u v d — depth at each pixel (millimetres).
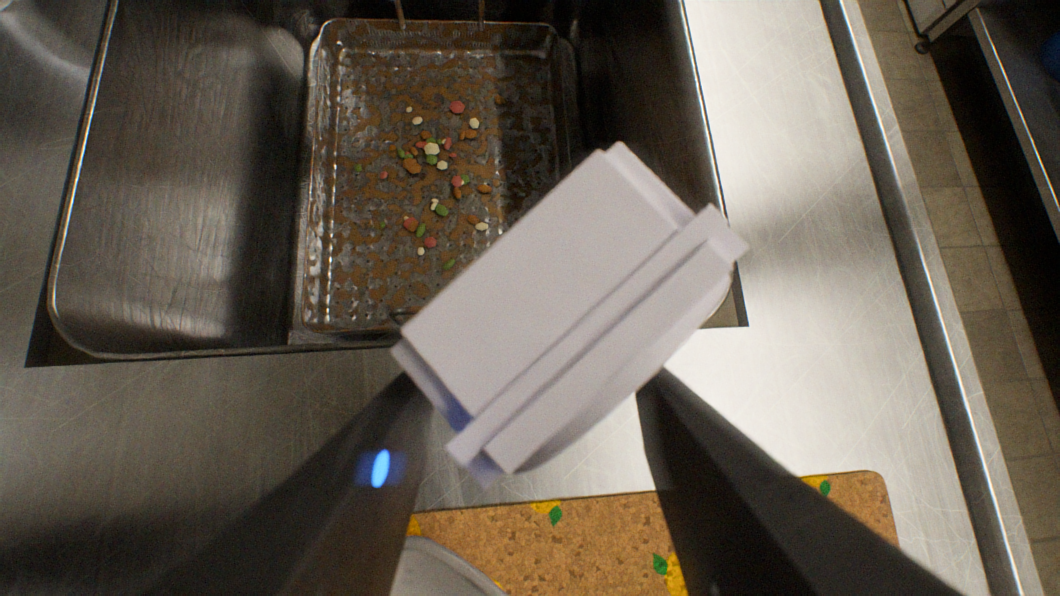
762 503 57
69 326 239
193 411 229
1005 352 1279
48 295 237
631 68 435
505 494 234
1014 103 1277
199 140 368
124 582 207
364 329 459
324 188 527
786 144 312
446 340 71
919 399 272
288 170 527
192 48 363
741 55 329
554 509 231
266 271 465
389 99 582
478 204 556
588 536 229
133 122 299
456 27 580
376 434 69
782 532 53
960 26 1534
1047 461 1204
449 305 72
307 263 473
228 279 398
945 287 281
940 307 277
